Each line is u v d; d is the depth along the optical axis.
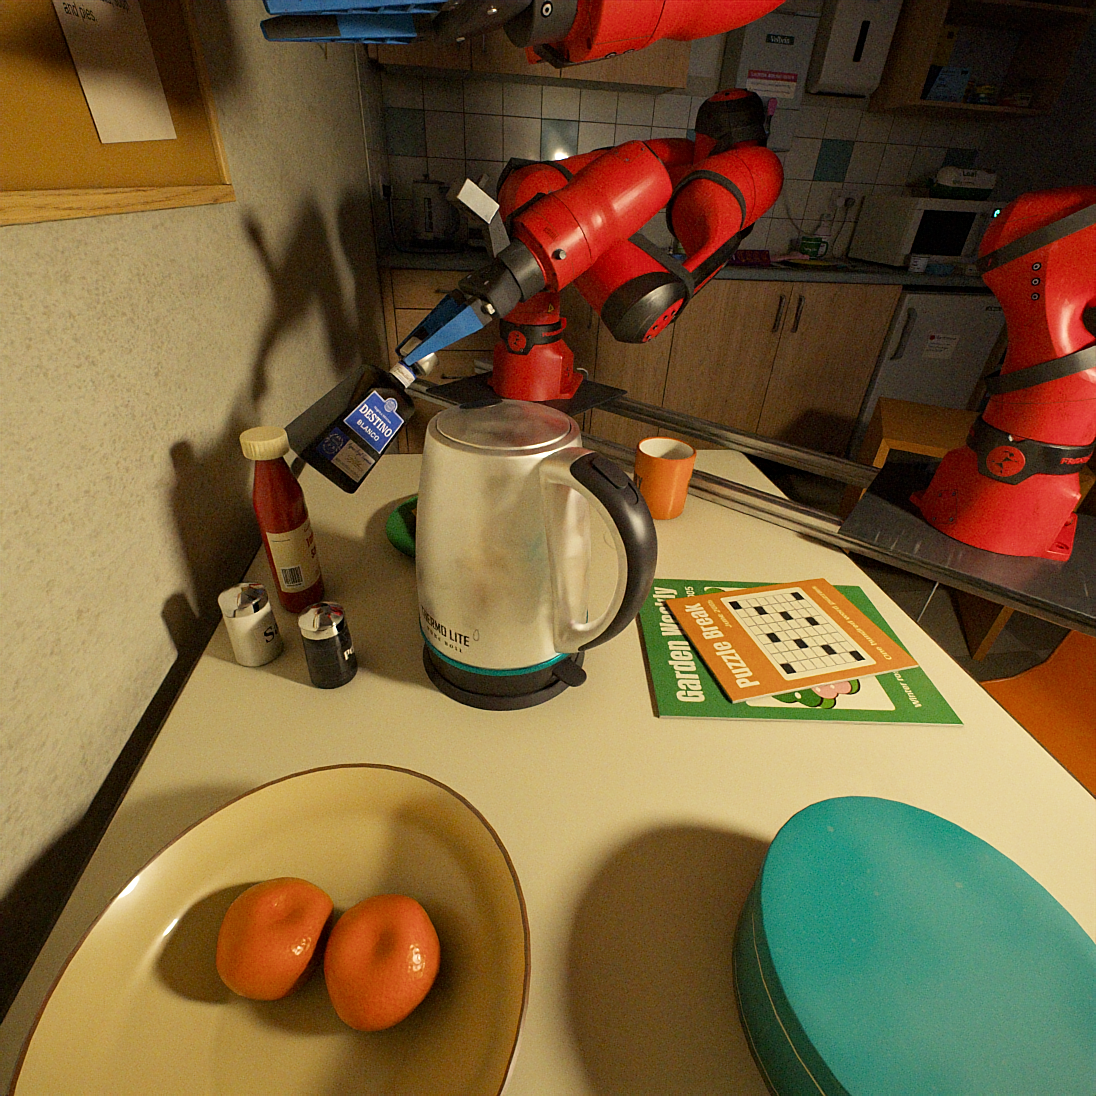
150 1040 0.285
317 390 1.097
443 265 1.927
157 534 0.525
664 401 2.333
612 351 2.190
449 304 0.635
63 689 0.399
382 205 2.019
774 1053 0.283
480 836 0.345
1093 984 0.278
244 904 0.311
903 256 2.319
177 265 0.579
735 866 0.390
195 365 0.610
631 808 0.423
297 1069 0.287
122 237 0.487
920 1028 0.260
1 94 0.350
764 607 0.625
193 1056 0.287
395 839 0.372
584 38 0.362
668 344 2.206
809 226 2.584
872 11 2.105
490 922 0.326
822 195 2.522
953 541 0.711
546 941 0.346
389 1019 0.284
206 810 0.406
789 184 2.478
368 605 0.608
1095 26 2.332
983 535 0.694
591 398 1.121
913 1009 0.266
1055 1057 0.253
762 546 0.748
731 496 0.823
